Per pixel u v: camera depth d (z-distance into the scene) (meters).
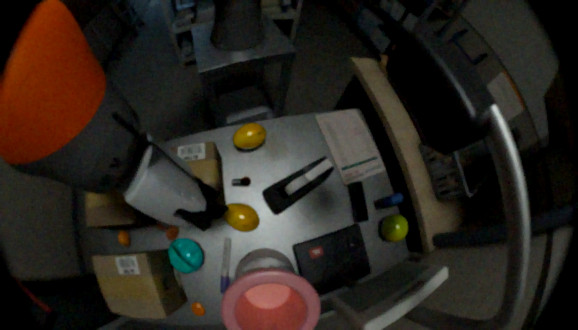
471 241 0.258
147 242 0.348
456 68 0.059
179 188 0.181
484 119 0.057
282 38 0.676
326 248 0.383
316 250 0.375
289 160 0.464
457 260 0.263
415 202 0.439
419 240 0.456
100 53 1.194
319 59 1.732
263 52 0.629
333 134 0.500
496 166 0.060
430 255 0.374
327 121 0.511
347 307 0.180
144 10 1.837
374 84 0.537
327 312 0.298
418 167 0.459
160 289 0.238
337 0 2.063
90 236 0.878
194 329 0.276
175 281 0.306
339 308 0.191
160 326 0.265
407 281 0.178
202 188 0.279
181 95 1.385
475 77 0.066
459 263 0.246
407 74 0.085
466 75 0.060
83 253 0.802
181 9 0.983
